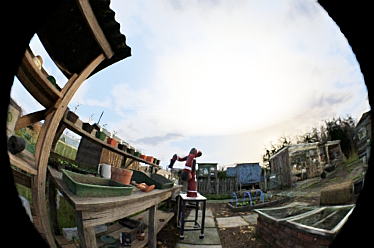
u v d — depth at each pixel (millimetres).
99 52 431
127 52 503
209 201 3634
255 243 661
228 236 1010
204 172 6260
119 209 344
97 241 302
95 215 207
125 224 744
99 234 404
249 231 1021
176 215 1497
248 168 4456
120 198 378
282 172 4220
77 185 202
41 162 113
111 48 417
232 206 2416
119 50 470
